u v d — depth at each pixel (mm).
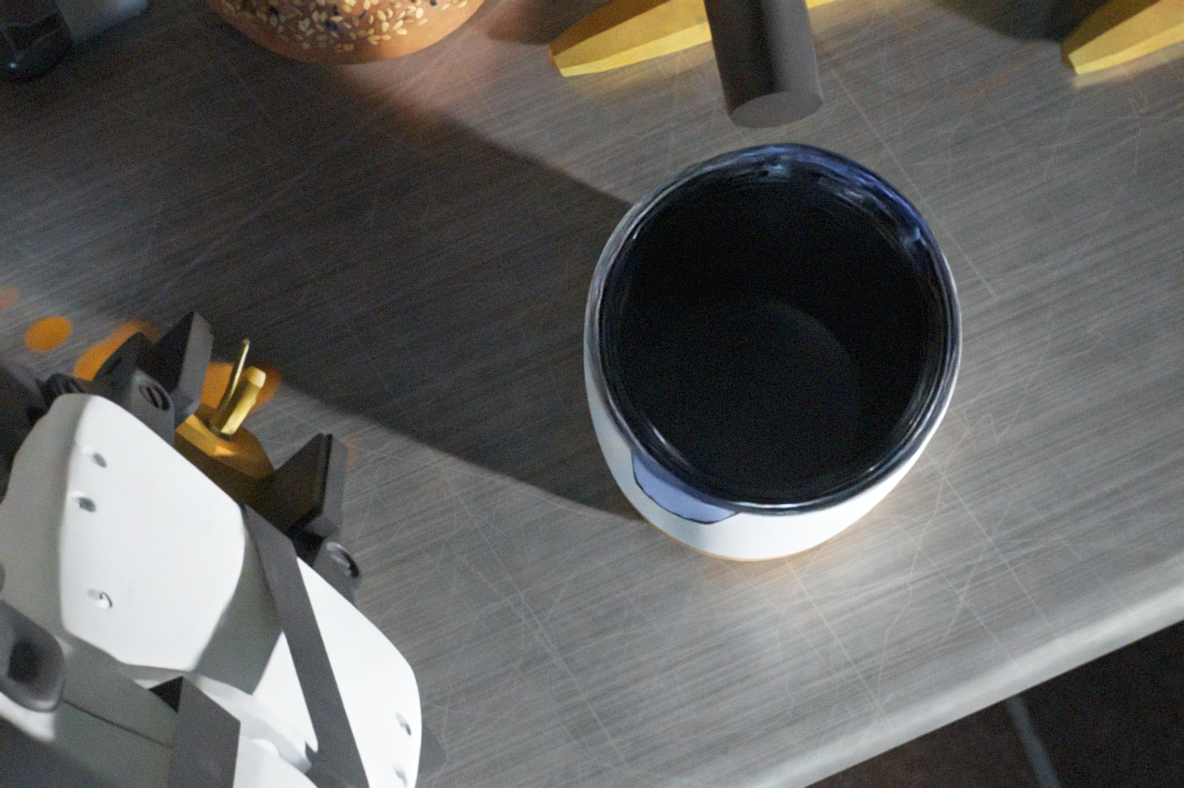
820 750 862
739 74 791
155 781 556
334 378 874
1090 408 875
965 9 891
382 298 878
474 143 884
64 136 884
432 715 861
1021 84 888
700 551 853
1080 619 867
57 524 634
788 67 788
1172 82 888
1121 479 872
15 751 550
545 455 872
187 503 675
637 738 860
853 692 862
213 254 879
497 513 869
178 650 627
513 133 885
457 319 877
